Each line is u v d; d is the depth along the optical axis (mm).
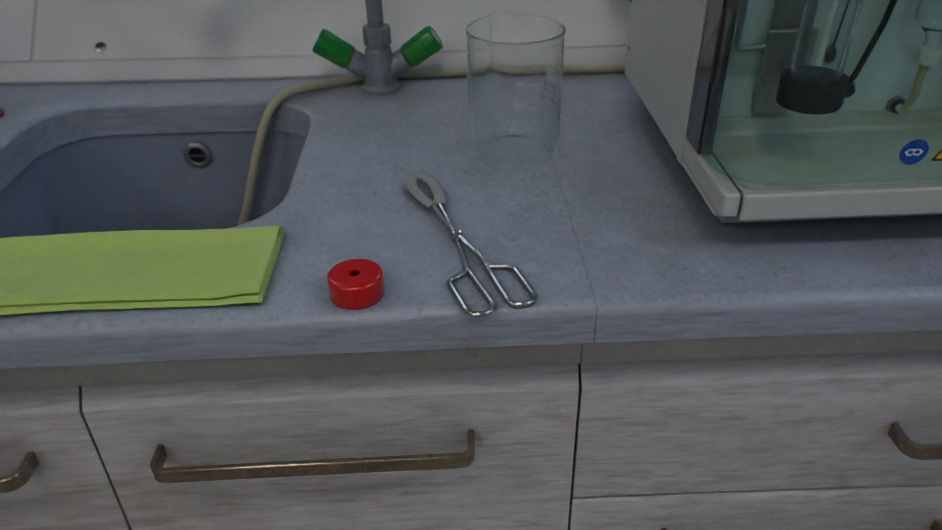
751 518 795
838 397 701
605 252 652
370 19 942
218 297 595
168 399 673
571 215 707
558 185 758
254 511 756
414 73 1020
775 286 605
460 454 680
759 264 632
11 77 1025
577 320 593
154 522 758
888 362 689
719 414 707
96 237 661
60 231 972
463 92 981
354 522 773
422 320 587
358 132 878
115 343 586
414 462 679
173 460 710
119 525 758
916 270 620
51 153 949
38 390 670
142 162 1006
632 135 857
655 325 599
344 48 959
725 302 593
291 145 993
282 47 1041
